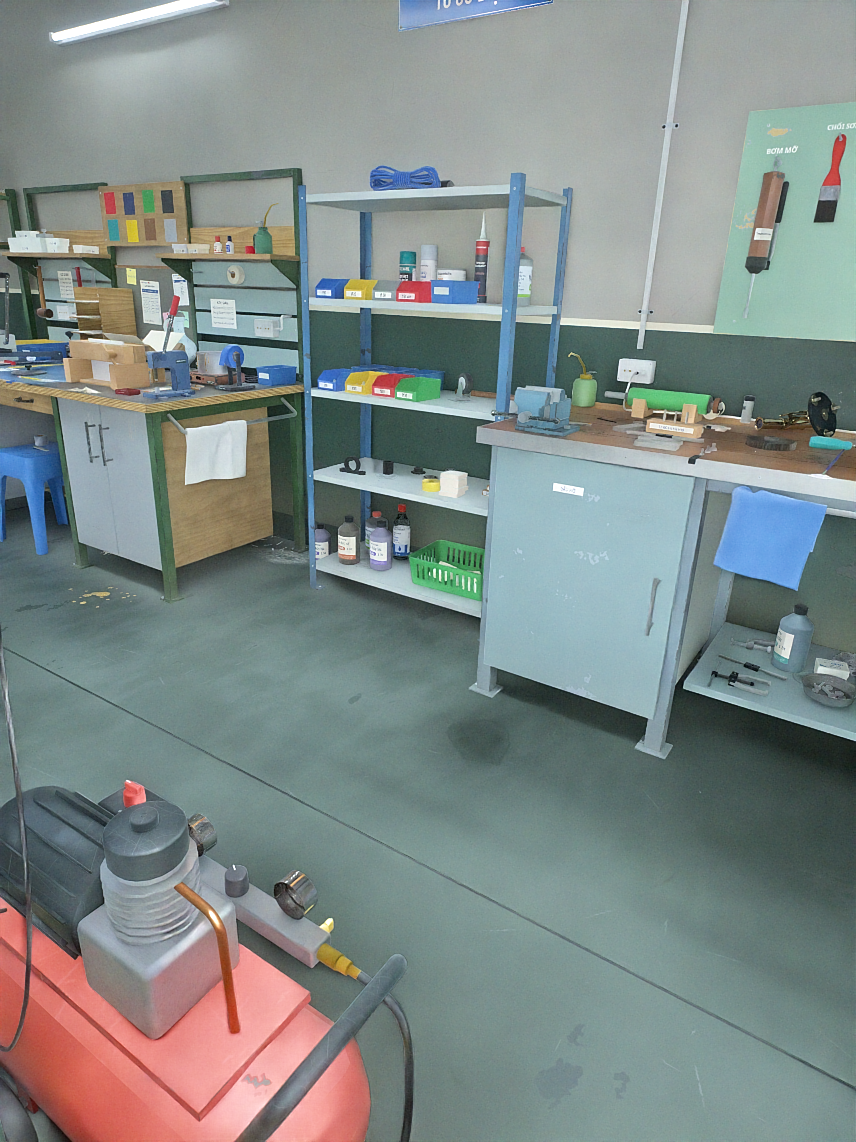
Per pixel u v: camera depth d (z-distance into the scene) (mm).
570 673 2204
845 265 2120
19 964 1003
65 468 3192
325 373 2916
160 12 3212
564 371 2721
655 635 2015
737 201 2224
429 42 2646
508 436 2065
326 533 3416
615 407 2549
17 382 3135
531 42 2454
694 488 1859
